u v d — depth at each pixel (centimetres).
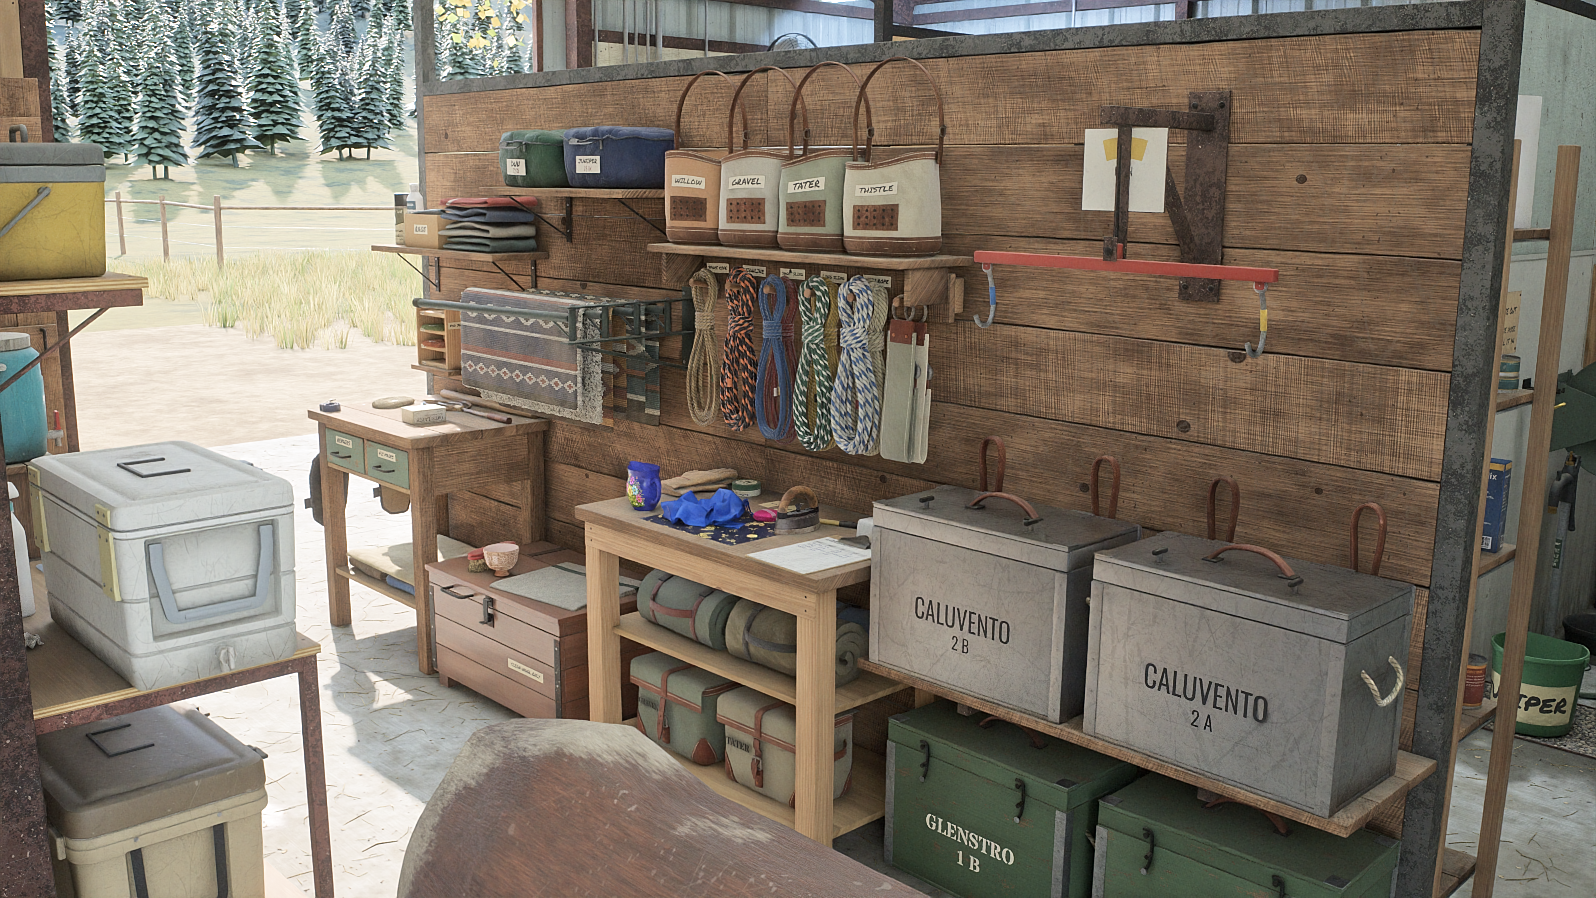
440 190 539.8
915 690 375.1
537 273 497.7
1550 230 292.7
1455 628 275.6
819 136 387.2
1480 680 311.5
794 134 394.2
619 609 404.7
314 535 670.8
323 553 639.2
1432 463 274.6
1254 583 266.6
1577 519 542.3
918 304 341.0
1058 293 335.7
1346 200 280.7
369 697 463.8
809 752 341.5
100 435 920.3
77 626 273.4
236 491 256.6
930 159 337.5
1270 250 294.5
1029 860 318.6
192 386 1136.3
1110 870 302.1
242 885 286.3
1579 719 449.9
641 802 138.7
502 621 438.8
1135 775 326.6
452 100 525.1
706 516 376.3
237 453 864.9
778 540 363.4
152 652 250.5
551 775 144.3
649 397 447.2
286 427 955.8
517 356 443.1
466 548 536.5
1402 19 267.0
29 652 270.5
